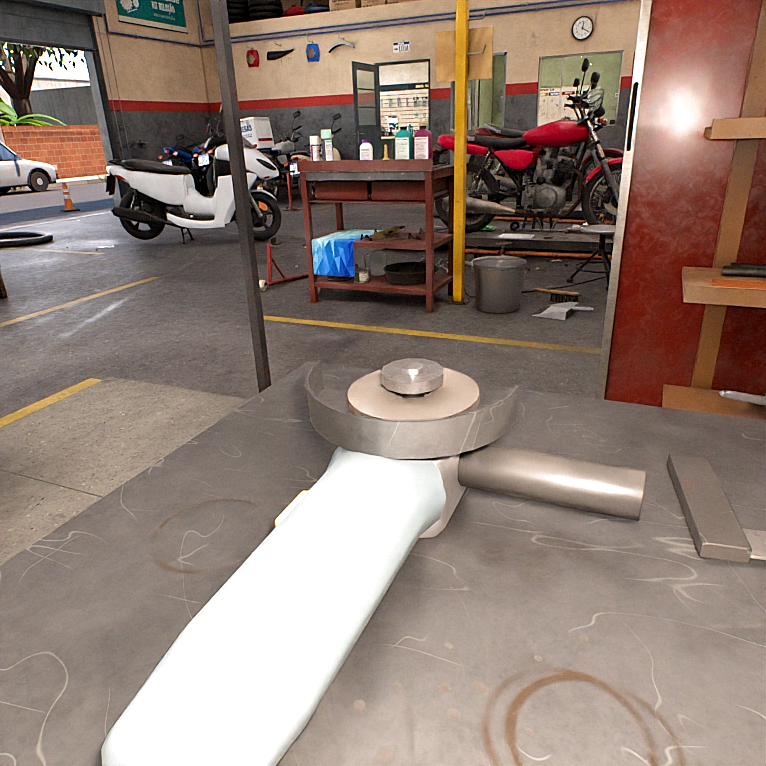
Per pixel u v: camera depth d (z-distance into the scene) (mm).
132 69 9950
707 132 1389
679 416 492
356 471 305
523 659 274
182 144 11188
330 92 10619
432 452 312
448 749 236
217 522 379
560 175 5141
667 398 1697
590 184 5078
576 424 485
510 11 9017
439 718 248
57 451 2274
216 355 3205
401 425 305
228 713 195
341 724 247
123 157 9919
